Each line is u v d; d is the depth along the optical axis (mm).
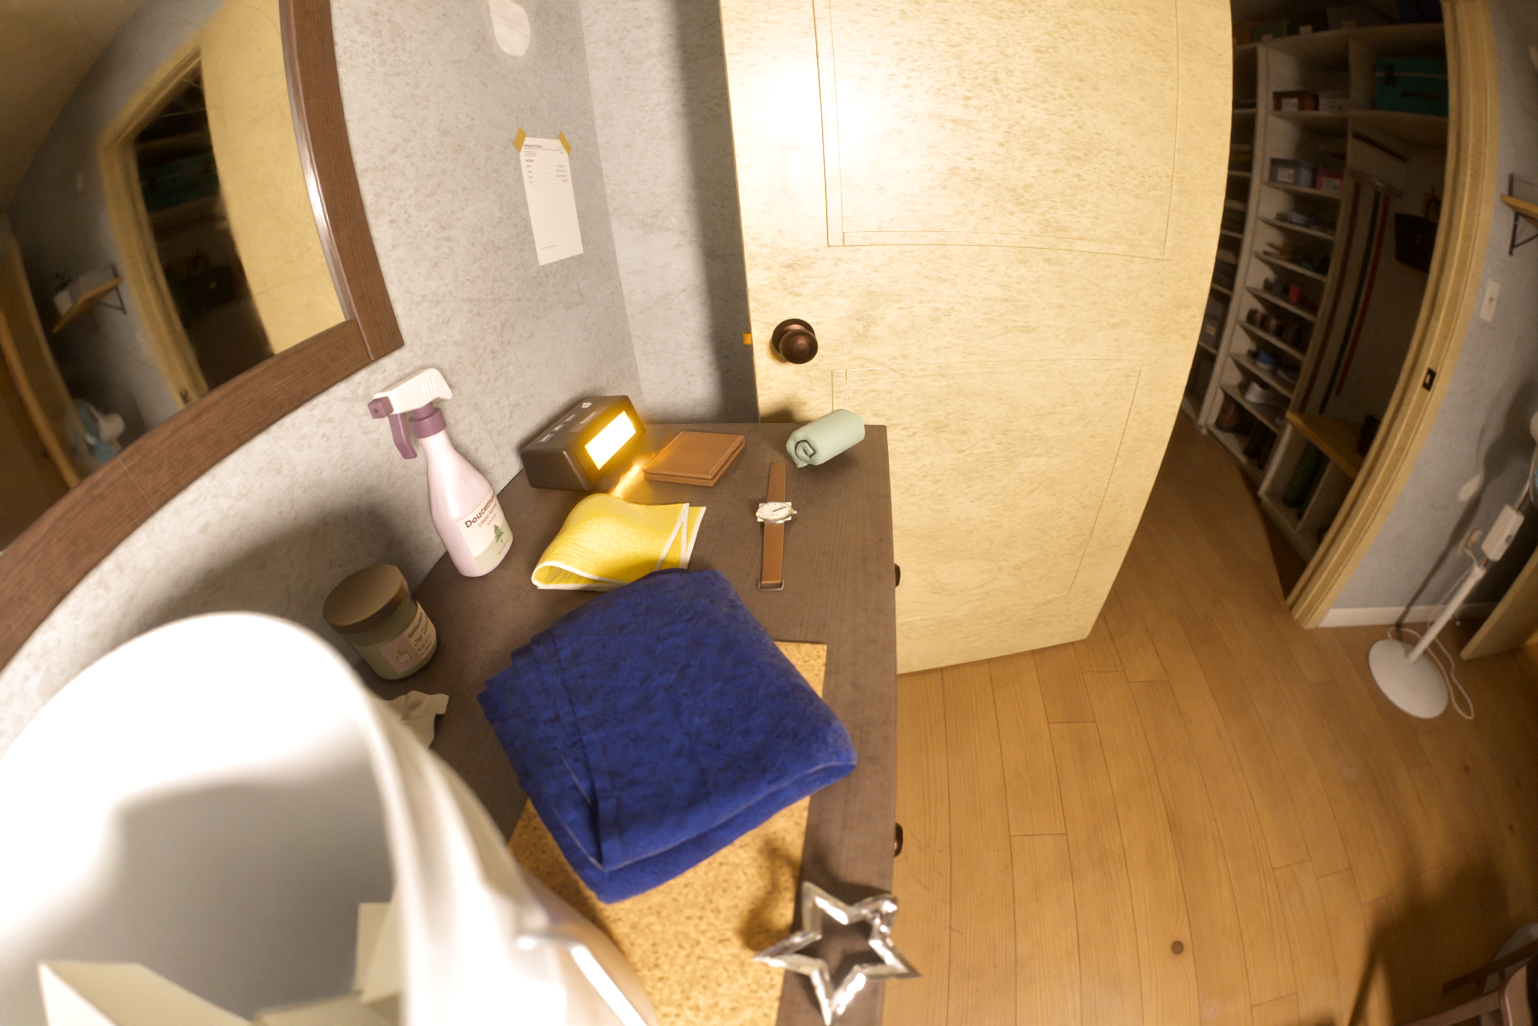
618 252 954
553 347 786
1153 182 640
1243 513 1783
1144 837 909
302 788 183
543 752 335
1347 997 436
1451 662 989
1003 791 1066
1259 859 785
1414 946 431
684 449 687
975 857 951
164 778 135
